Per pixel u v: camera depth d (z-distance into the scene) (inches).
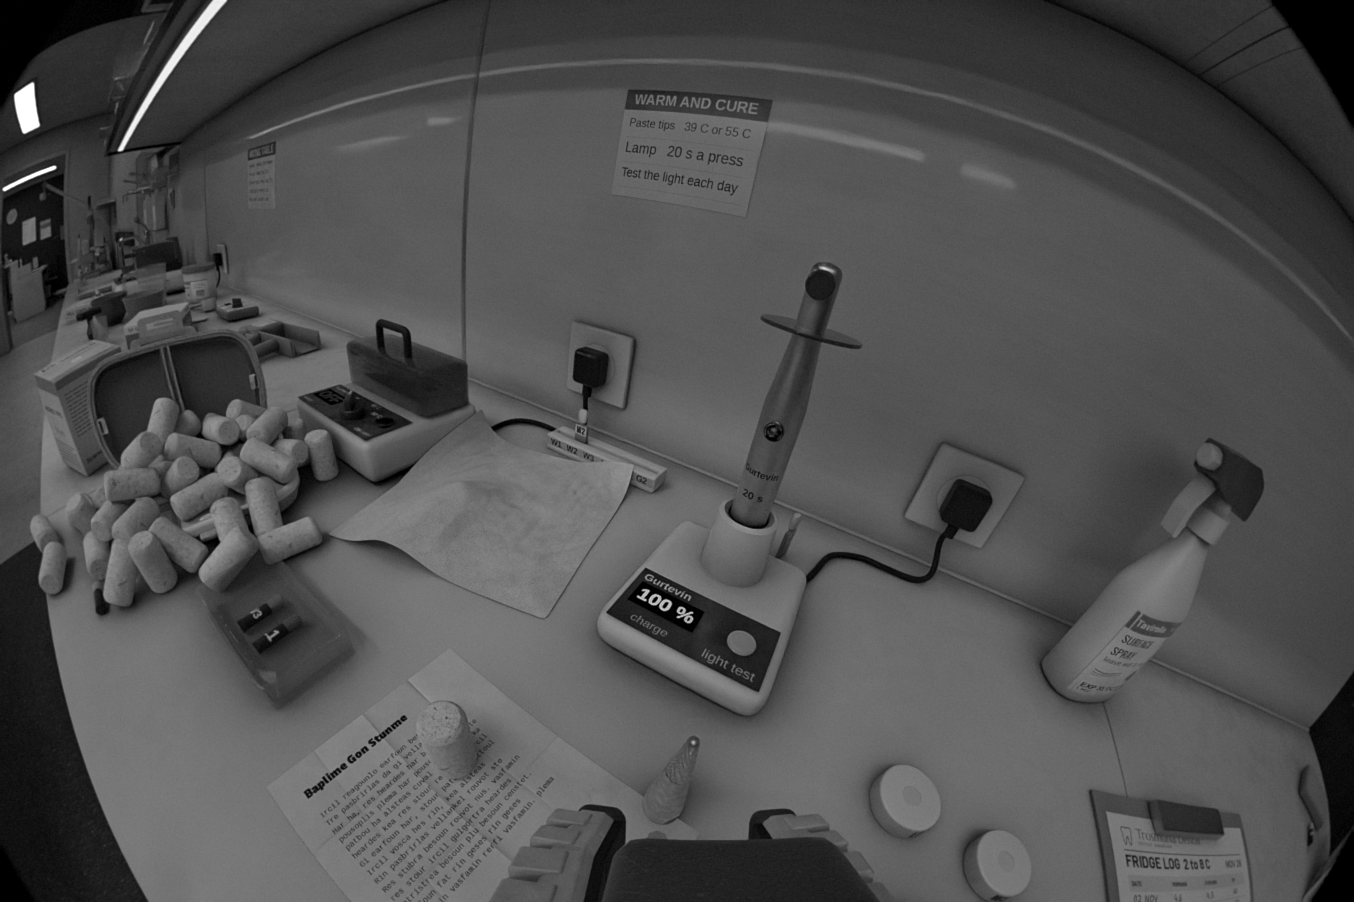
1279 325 6.96
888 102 10.88
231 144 28.02
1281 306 6.69
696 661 9.41
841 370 15.17
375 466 13.64
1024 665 12.31
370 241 23.41
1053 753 9.37
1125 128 7.78
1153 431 10.80
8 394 55.10
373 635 9.45
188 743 5.71
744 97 12.58
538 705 9.03
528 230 18.39
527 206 17.90
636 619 10.04
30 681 19.13
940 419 14.25
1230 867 4.54
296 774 6.27
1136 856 6.18
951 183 11.16
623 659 10.54
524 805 7.15
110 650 6.20
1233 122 5.27
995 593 15.47
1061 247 10.38
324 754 6.80
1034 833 7.39
